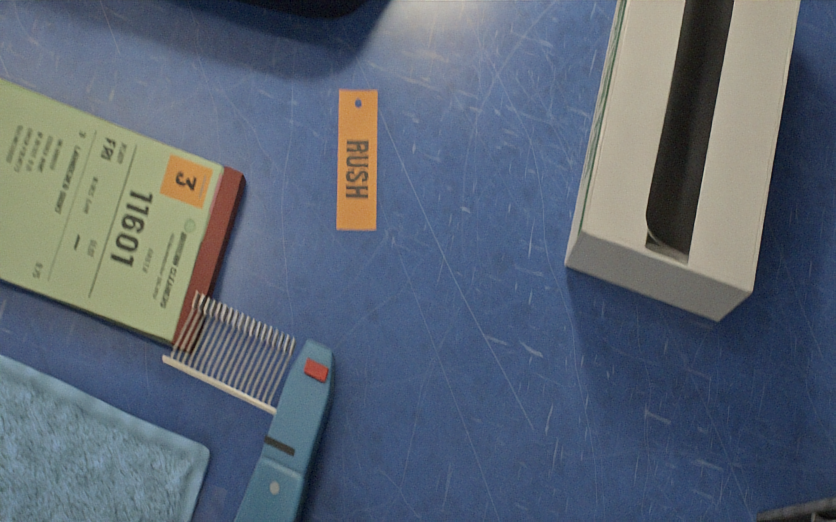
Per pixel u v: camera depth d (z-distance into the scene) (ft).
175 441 1.554
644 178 1.508
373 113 1.696
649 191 1.459
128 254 1.601
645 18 1.568
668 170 1.542
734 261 1.482
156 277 1.593
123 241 1.605
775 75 1.550
